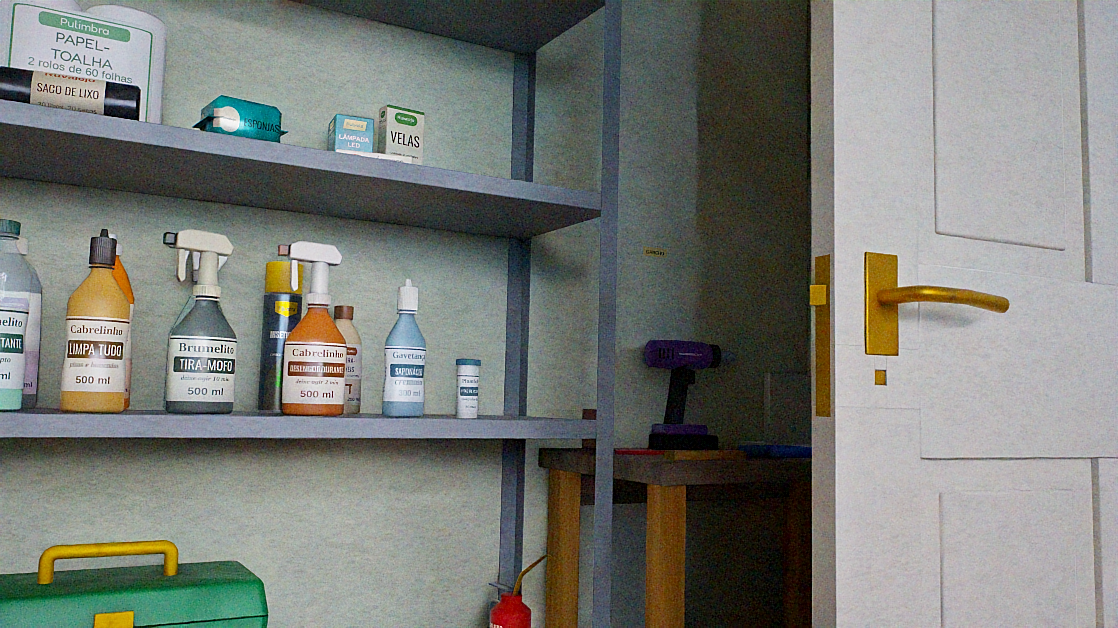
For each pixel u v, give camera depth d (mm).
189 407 1202
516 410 1723
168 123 1460
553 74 1823
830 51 931
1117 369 1071
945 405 953
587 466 1580
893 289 904
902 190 951
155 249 1437
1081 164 1088
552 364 1775
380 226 1623
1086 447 1039
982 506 971
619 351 1854
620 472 1492
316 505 1533
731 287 2011
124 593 1152
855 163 927
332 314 1569
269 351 1424
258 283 1511
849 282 912
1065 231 1059
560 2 1542
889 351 922
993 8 1037
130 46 1288
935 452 942
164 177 1314
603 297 1453
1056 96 1071
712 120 2018
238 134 1239
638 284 1889
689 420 1929
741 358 2011
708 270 1983
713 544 1937
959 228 988
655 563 1419
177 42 1475
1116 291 1081
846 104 928
